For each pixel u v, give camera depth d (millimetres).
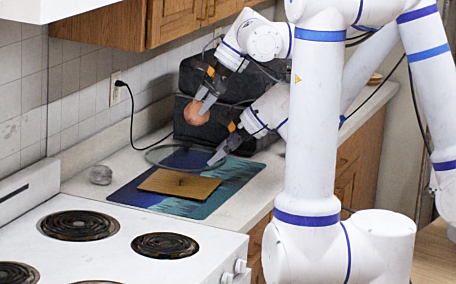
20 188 3034
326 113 2412
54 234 3030
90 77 3413
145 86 3810
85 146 3442
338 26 2372
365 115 4327
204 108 3053
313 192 2451
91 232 2972
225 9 3533
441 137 2976
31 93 3106
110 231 2998
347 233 2514
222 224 3116
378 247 2506
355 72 3220
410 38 2950
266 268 2555
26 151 3140
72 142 3381
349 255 2493
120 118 3669
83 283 2693
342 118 3396
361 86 3250
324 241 2469
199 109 3070
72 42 3265
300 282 2488
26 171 3103
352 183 4489
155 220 3108
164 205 3214
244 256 3048
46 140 3234
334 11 2357
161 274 2770
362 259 2501
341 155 4192
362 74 3218
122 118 3683
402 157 4944
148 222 3090
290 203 2461
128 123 3707
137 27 3019
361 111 4355
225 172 3530
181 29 3226
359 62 3205
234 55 3030
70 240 2931
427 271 3000
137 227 3050
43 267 2762
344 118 3390
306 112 2411
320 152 2431
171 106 4029
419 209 4564
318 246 2465
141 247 2900
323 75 2387
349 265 2495
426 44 2935
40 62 3121
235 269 2974
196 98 3130
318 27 2362
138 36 3025
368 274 2517
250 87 3616
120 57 3584
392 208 5029
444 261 3075
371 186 4917
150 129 3889
